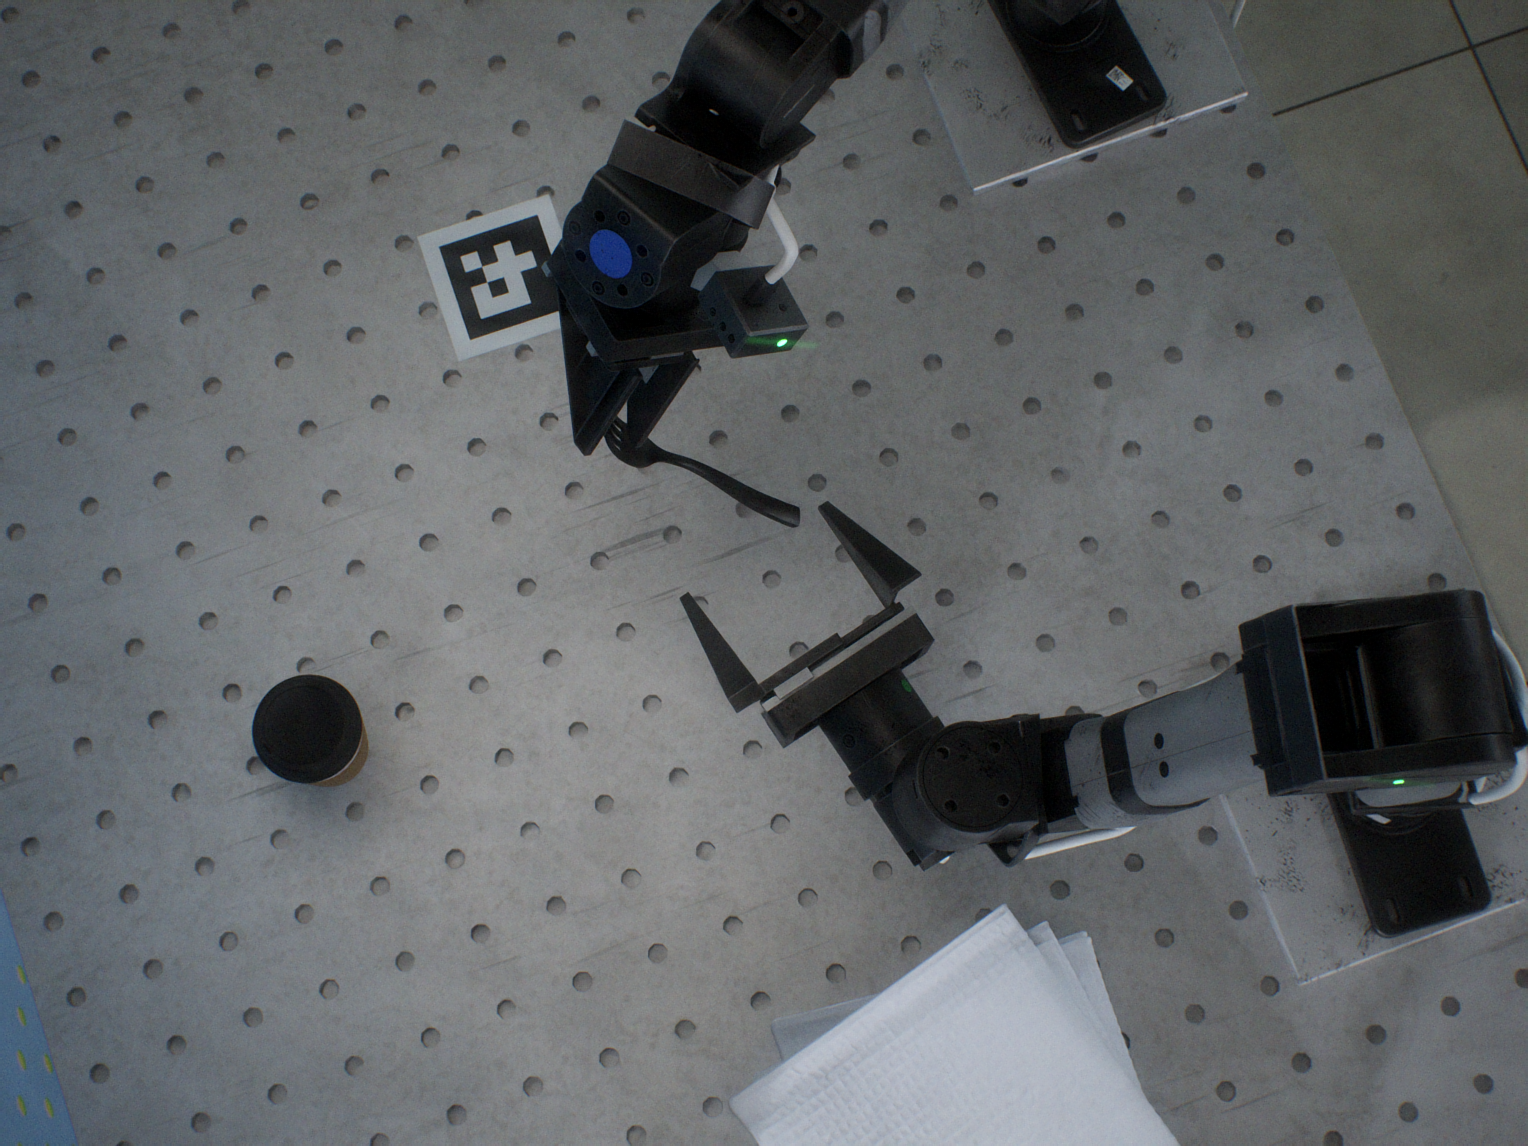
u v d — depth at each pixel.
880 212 1.760
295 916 1.661
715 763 1.677
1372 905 1.629
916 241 1.755
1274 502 1.711
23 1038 1.590
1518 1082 1.625
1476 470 2.468
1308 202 1.757
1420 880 1.632
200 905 1.661
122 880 1.665
